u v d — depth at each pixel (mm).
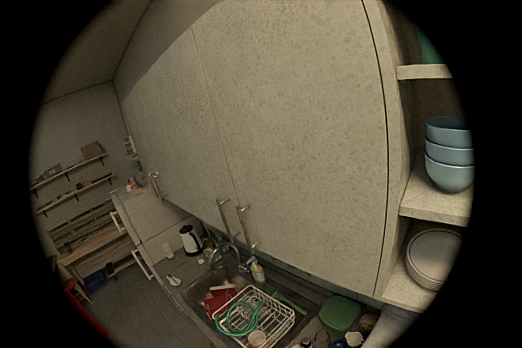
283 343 782
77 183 2471
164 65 618
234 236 669
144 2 1065
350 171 319
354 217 344
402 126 251
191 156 722
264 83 371
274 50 324
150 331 1716
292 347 717
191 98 573
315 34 262
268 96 378
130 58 1751
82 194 2533
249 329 796
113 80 2642
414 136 387
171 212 1679
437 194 271
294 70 316
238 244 1510
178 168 866
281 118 378
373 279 356
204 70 480
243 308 1041
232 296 1326
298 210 444
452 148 219
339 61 257
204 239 1770
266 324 913
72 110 2301
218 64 436
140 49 1490
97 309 2004
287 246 526
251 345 733
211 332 911
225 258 1484
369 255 346
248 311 1016
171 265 1516
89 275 2515
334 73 271
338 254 405
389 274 363
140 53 1518
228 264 1408
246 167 516
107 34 1284
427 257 361
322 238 423
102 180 2536
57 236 2119
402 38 316
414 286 337
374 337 512
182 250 1684
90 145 2395
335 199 362
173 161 879
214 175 652
